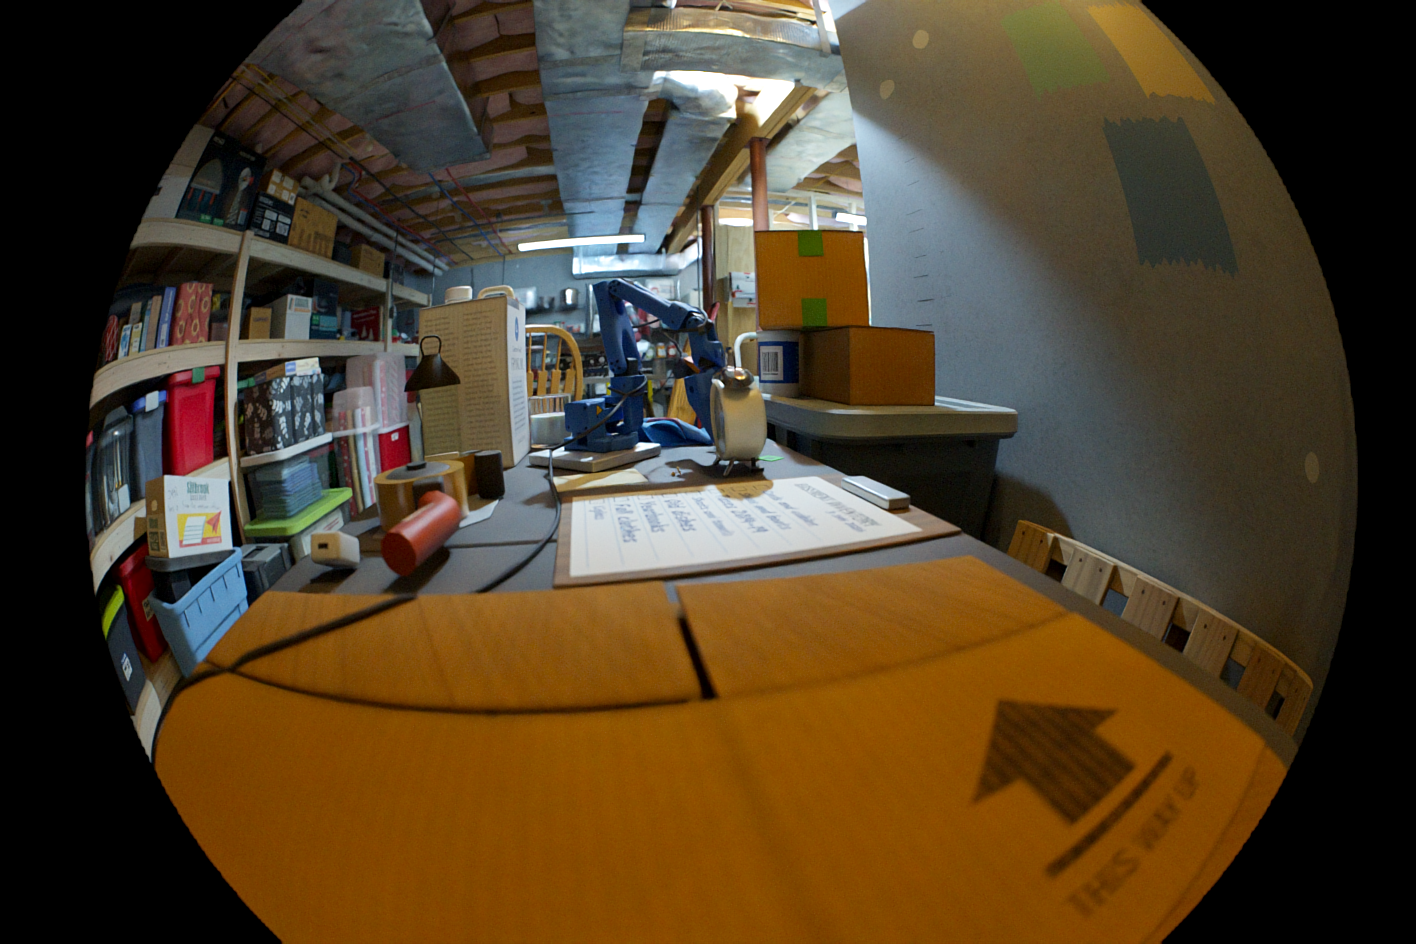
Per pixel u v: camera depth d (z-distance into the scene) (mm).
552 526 415
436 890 69
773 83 1855
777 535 388
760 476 604
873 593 266
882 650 206
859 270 882
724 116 2022
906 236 1066
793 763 138
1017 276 738
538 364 5858
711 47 1155
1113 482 584
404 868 72
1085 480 649
